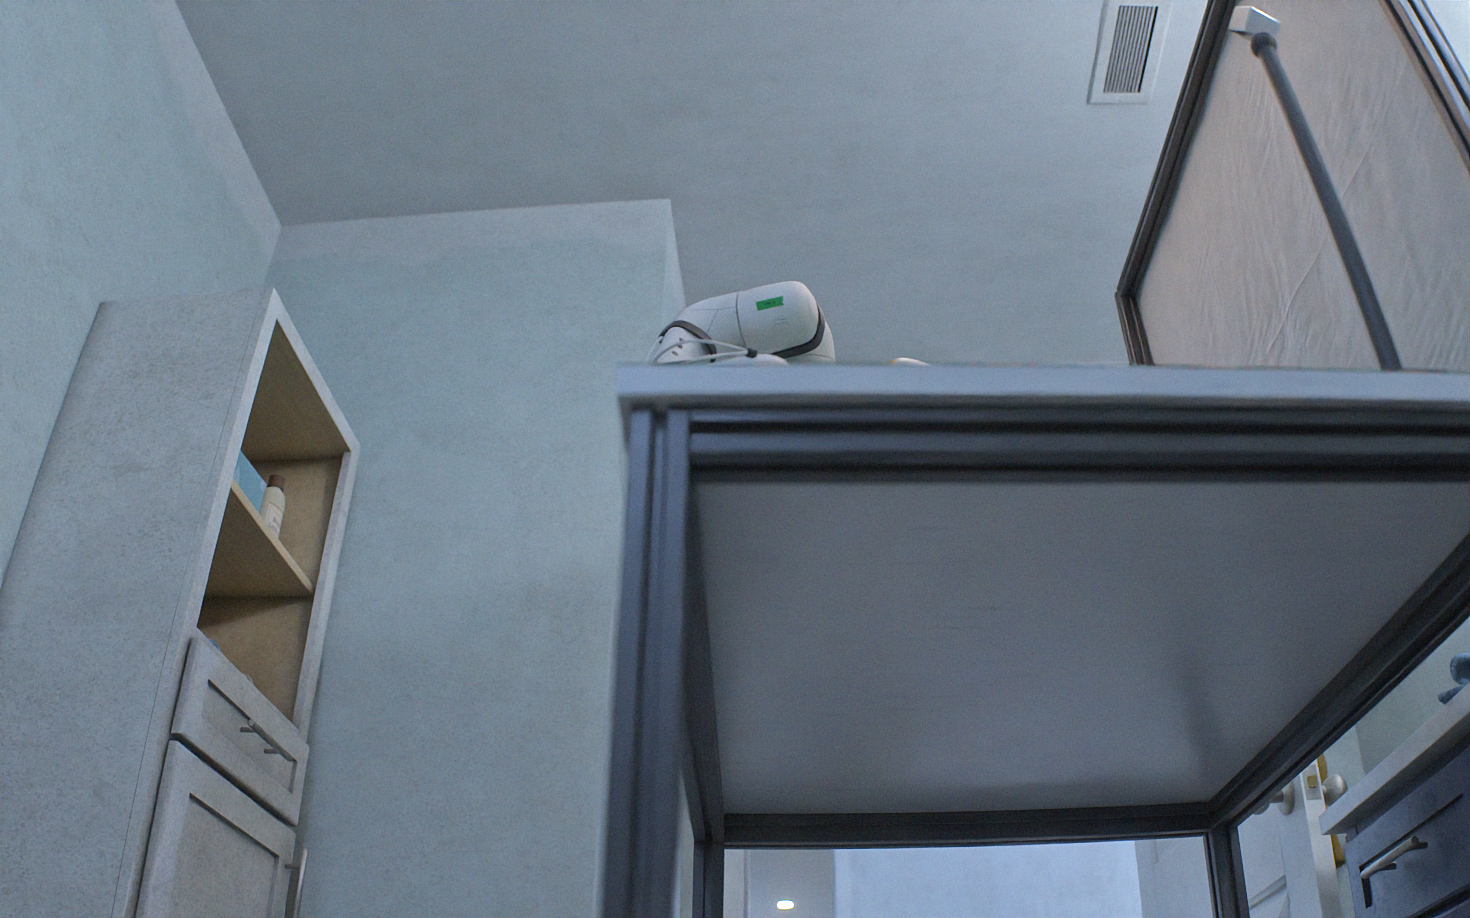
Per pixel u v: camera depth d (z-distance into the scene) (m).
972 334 3.192
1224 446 0.799
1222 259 1.698
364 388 2.567
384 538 2.359
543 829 2.022
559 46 2.419
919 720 1.324
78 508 1.808
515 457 2.438
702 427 0.827
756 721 1.330
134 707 1.613
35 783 1.557
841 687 1.245
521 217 2.804
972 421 0.816
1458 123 0.992
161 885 1.520
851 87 2.502
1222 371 0.821
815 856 7.608
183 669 1.672
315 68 2.454
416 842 2.023
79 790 1.548
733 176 2.731
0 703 1.629
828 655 1.177
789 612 1.098
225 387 1.913
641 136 2.631
